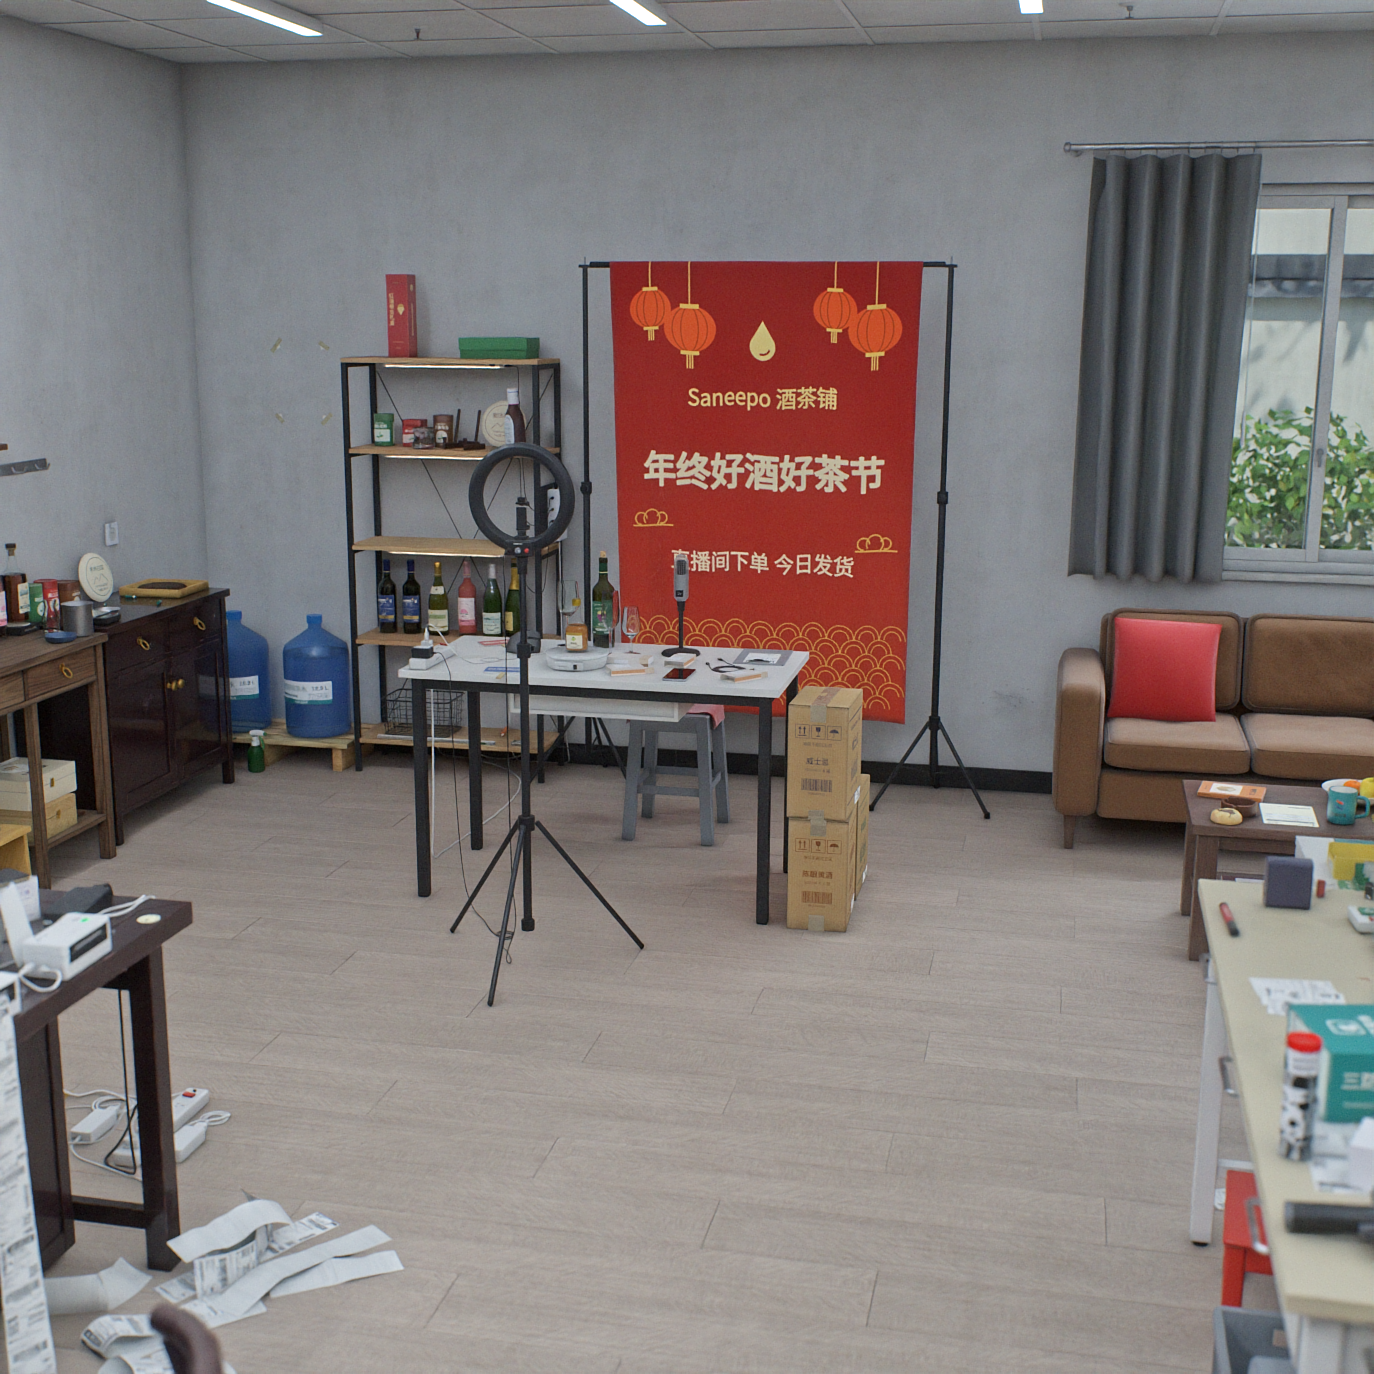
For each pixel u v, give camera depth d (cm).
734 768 701.1
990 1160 383.6
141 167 666.8
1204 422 629.4
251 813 643.8
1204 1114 342.2
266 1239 346.2
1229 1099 413.9
